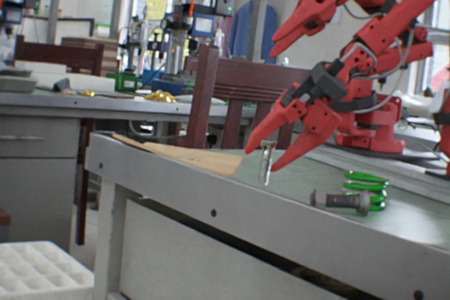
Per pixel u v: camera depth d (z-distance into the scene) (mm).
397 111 982
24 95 1706
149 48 3963
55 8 3865
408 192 815
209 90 1463
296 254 552
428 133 2085
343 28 5385
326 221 525
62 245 1917
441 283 437
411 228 601
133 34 4162
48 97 1751
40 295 876
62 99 1779
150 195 739
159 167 725
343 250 510
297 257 551
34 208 1840
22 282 899
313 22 878
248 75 1522
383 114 946
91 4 9132
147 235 819
